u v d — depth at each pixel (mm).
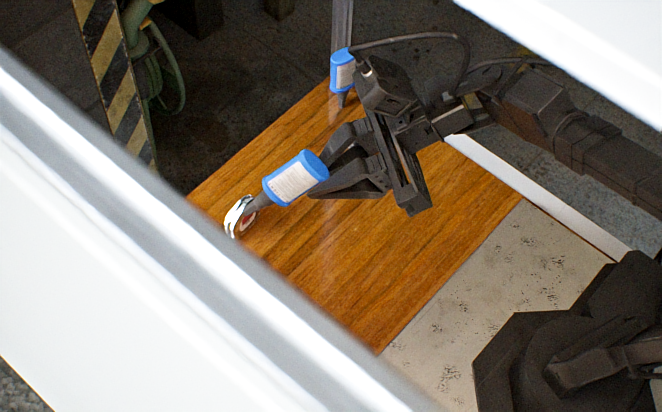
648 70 227
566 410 897
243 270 210
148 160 1465
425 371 1002
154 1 1285
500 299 1054
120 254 211
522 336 1019
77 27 1137
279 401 193
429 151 1184
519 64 761
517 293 1059
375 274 1082
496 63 767
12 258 331
